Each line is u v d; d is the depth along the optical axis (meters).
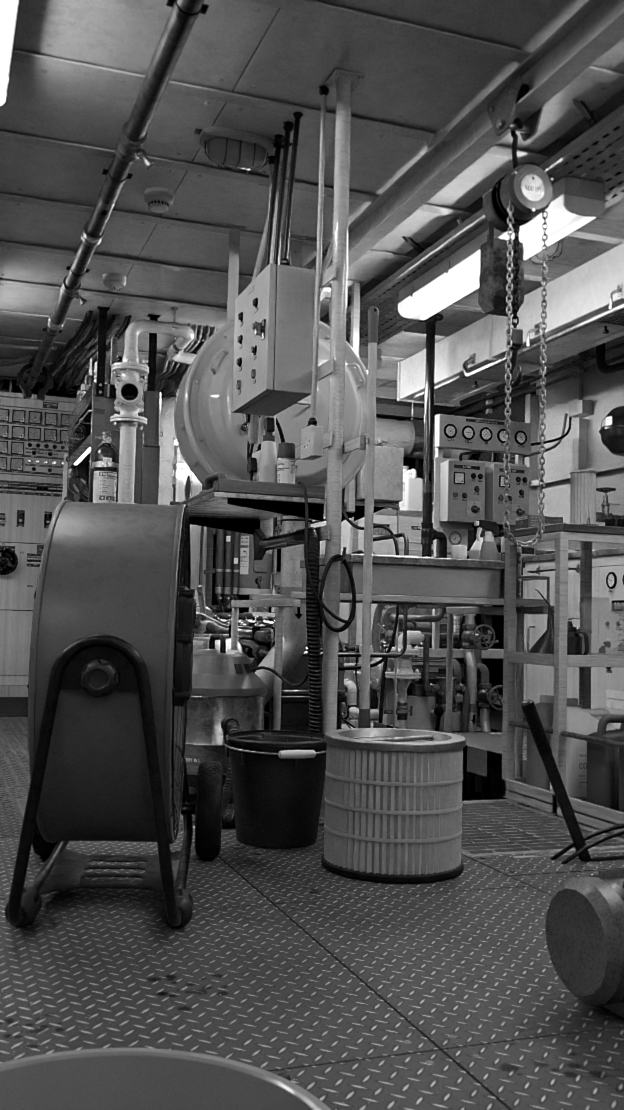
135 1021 1.369
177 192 3.689
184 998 1.456
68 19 2.633
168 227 4.017
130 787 1.744
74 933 1.739
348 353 3.883
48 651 1.693
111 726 1.700
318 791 2.468
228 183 3.601
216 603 7.539
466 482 5.383
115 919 1.825
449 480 5.351
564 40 2.605
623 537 3.055
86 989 1.481
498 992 1.511
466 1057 1.281
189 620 1.975
